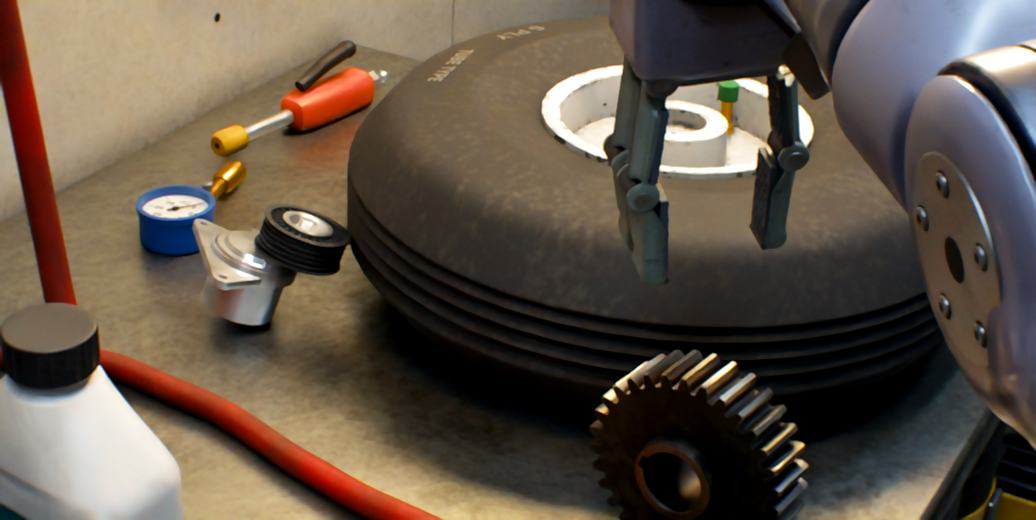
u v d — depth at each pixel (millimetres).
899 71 447
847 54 476
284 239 1101
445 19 1757
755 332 978
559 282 986
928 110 408
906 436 1050
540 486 989
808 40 523
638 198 748
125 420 703
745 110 1201
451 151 1067
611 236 986
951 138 394
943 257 417
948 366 1126
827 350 994
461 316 1027
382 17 1648
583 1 2038
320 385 1073
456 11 1774
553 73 1200
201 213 1205
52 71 1254
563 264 987
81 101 1293
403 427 1037
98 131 1322
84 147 1312
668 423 894
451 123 1099
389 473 994
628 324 978
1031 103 375
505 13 1871
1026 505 2320
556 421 1050
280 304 1160
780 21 665
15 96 869
